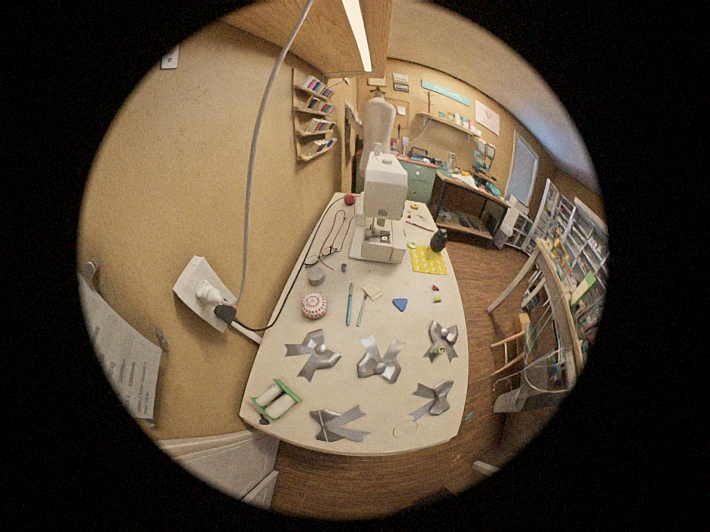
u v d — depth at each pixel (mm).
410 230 632
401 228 513
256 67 85
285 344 319
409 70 679
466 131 994
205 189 157
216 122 114
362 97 1190
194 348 131
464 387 187
